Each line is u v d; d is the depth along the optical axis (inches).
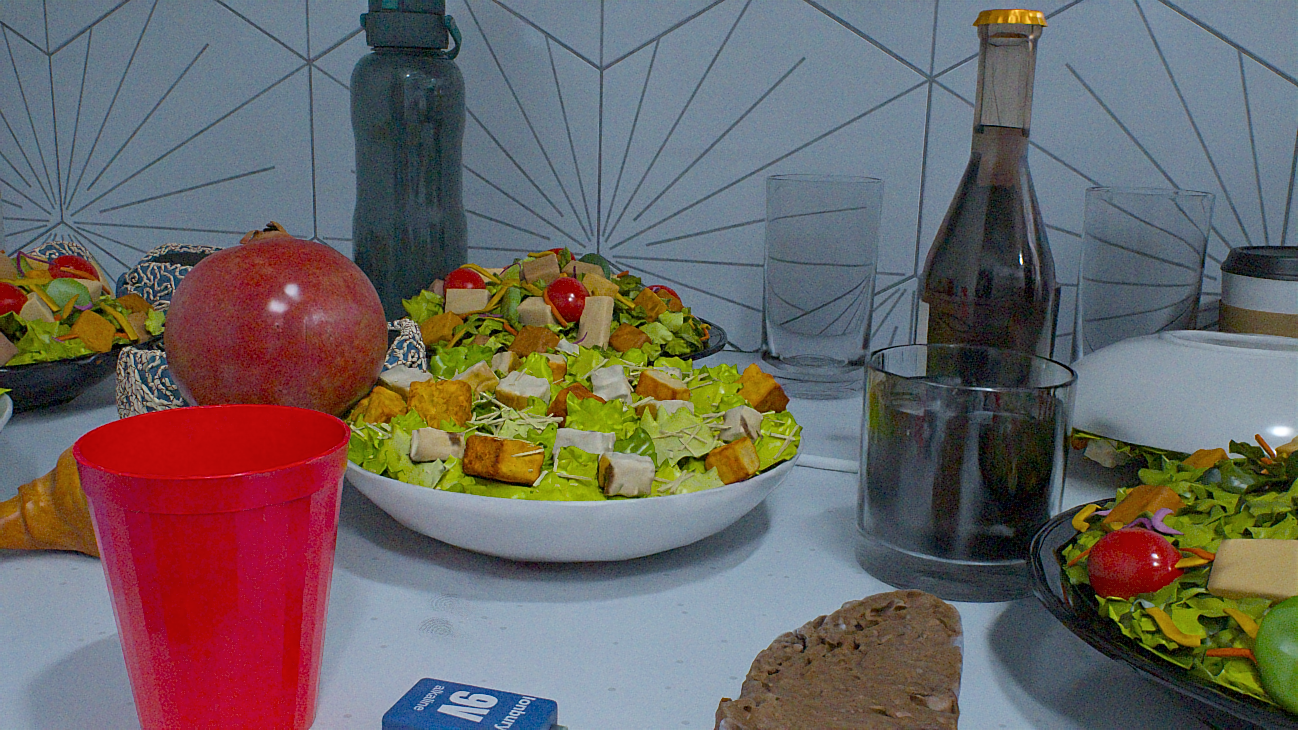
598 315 27.91
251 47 38.17
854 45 33.80
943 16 33.08
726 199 35.56
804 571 19.77
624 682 15.88
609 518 17.55
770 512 22.51
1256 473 16.50
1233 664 13.17
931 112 33.67
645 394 21.30
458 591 18.57
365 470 18.50
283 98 38.27
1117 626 14.42
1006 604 18.71
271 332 18.90
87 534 18.93
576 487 17.72
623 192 36.26
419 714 13.52
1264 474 16.48
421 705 13.72
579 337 28.09
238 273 19.18
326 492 13.52
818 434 27.81
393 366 21.78
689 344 29.29
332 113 37.99
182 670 13.19
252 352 18.88
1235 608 13.78
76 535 19.04
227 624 13.07
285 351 18.97
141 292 32.21
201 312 19.04
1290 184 31.93
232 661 13.25
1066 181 33.20
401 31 32.55
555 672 16.09
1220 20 31.48
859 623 16.73
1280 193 31.99
